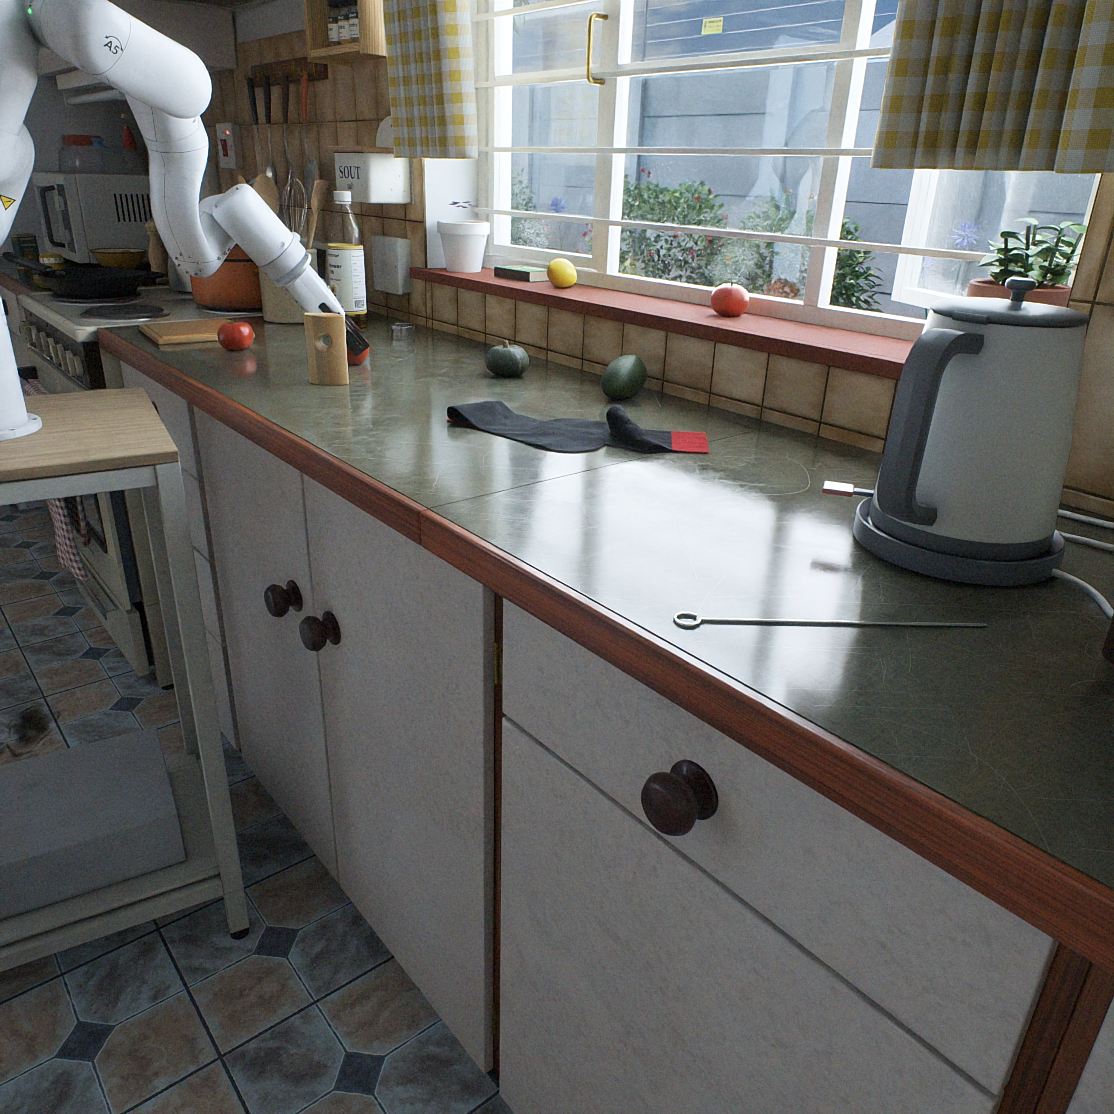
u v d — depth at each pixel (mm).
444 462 1029
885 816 519
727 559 794
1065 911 445
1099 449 926
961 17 862
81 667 2245
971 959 531
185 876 1407
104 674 2218
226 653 1715
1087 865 449
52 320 1898
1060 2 798
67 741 1960
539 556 787
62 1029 1314
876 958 590
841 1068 641
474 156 1570
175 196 1247
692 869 722
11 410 1163
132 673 2226
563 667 800
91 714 2057
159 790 1445
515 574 771
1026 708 583
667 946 775
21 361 2761
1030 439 719
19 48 1017
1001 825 475
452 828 1069
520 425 1180
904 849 551
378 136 1876
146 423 1244
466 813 1029
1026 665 635
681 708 685
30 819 1373
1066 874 443
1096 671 631
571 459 1056
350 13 1725
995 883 473
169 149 1217
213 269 1343
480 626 900
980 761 527
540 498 926
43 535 3013
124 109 3013
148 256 2767
